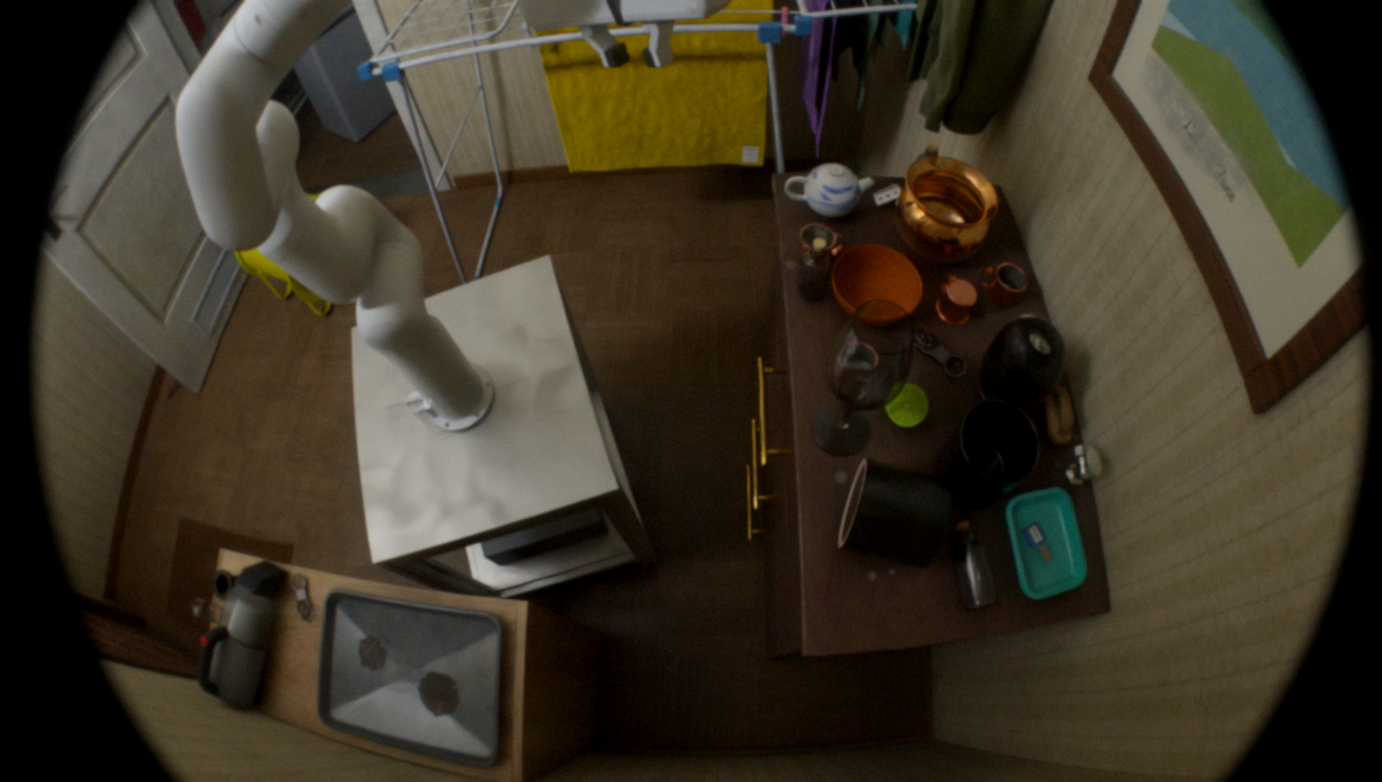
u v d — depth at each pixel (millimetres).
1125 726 476
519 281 1062
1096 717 543
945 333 766
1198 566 420
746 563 1404
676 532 1448
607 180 2041
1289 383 299
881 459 686
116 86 1014
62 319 1136
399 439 916
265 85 350
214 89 295
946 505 554
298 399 1659
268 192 404
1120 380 599
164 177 1368
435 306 1044
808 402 725
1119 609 552
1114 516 595
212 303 1728
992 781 602
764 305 1760
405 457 900
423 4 1382
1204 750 326
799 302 795
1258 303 344
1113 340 614
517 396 949
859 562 628
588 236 1915
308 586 840
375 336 675
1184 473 465
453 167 1989
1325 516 252
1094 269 649
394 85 1617
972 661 979
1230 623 351
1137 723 455
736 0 1049
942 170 786
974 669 964
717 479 1511
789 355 758
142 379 1604
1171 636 440
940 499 559
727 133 1372
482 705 756
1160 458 511
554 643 961
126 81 1048
